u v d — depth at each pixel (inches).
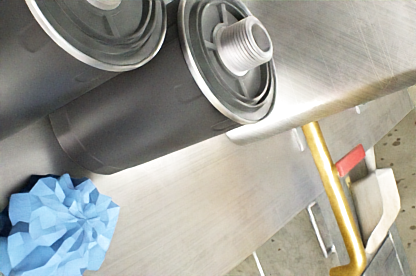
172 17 9.99
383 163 61.54
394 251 57.44
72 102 11.56
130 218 13.70
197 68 9.69
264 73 11.50
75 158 12.19
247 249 17.26
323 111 16.20
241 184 18.10
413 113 58.31
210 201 16.51
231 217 17.11
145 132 10.93
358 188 51.49
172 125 10.60
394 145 60.34
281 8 15.92
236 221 17.25
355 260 18.69
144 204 14.26
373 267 51.83
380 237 54.03
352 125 27.76
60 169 12.40
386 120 32.76
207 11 10.65
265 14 16.24
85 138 11.64
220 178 17.27
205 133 10.84
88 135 11.55
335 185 18.60
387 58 14.54
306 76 15.99
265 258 51.00
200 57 9.77
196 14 9.96
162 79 10.04
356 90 15.32
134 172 14.33
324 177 18.67
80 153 12.01
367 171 57.63
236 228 17.14
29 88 8.28
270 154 20.19
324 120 25.06
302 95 16.20
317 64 15.72
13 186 11.22
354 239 18.62
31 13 7.13
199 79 9.59
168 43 9.88
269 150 20.22
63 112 11.79
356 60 15.05
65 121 11.80
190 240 15.25
